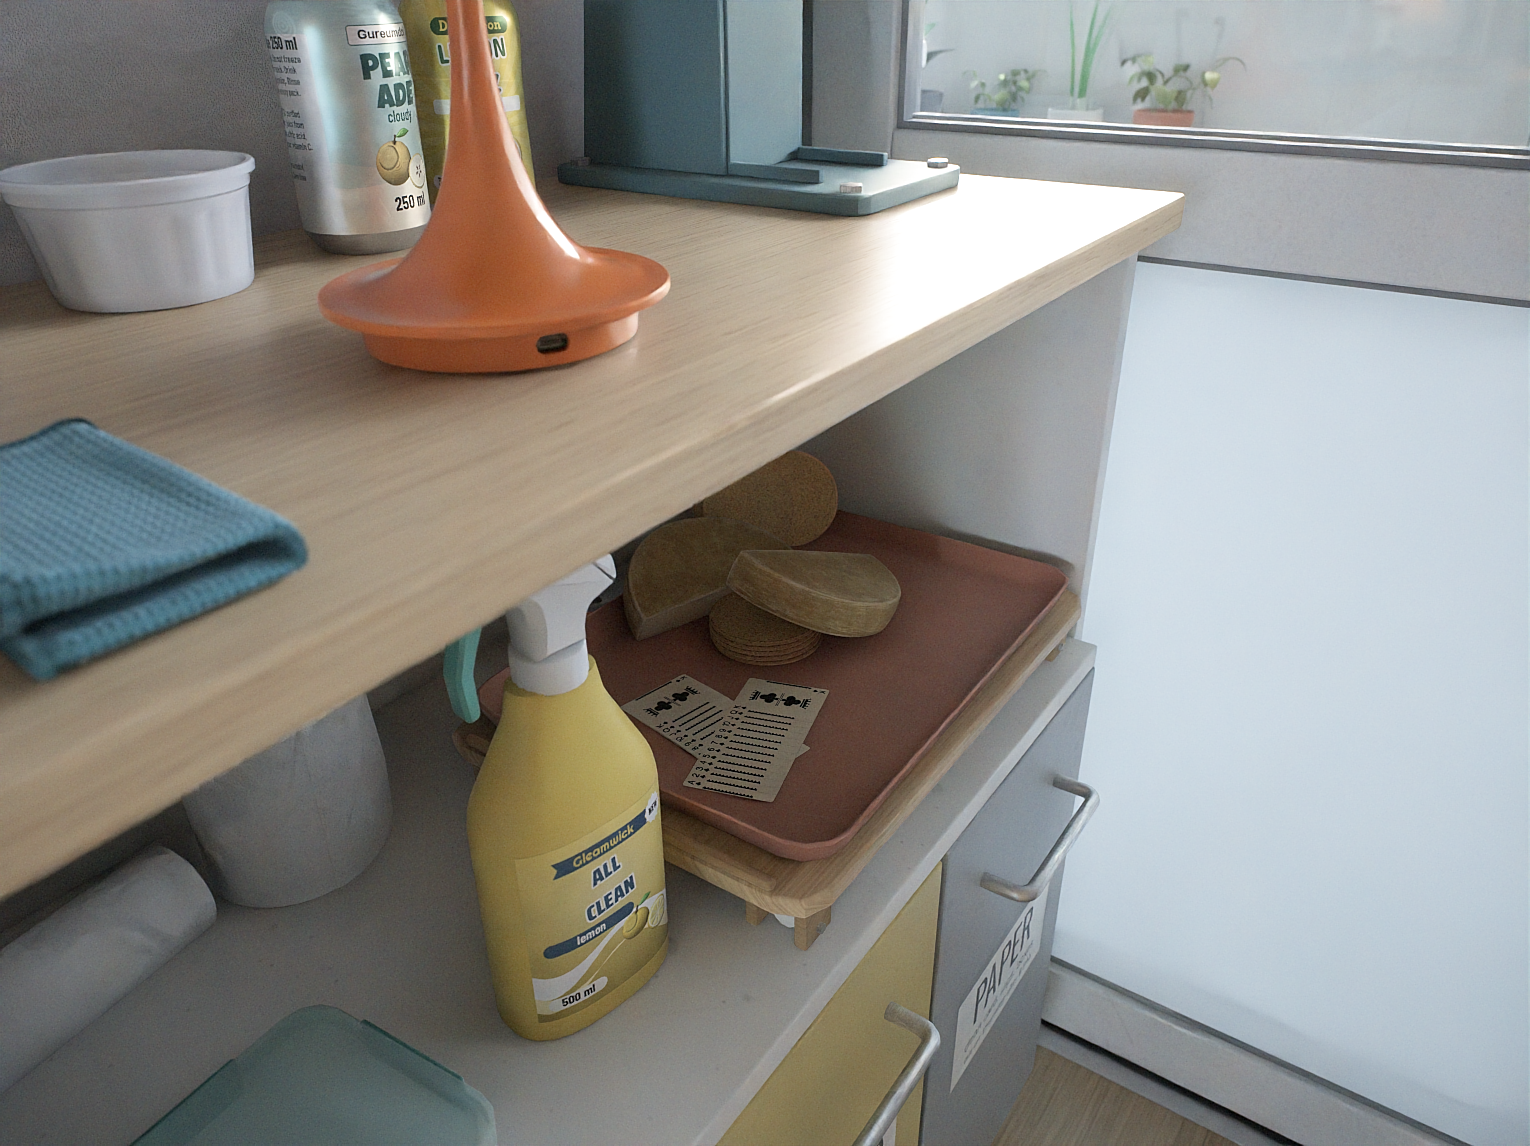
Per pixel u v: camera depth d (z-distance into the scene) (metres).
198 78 0.595
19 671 0.233
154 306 0.484
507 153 0.409
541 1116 0.504
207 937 0.601
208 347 0.438
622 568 0.969
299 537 0.264
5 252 0.542
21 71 0.528
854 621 0.720
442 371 0.401
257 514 0.262
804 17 0.918
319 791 0.600
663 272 0.445
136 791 0.220
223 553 0.267
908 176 0.706
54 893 0.627
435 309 0.394
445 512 0.300
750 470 0.374
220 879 0.616
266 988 0.570
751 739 0.666
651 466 0.330
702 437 0.348
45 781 0.205
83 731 0.214
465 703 0.451
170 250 0.477
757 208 0.682
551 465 0.328
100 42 0.552
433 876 0.640
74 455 0.300
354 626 0.254
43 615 0.227
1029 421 0.810
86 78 0.552
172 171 0.540
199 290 0.492
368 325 0.387
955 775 0.714
